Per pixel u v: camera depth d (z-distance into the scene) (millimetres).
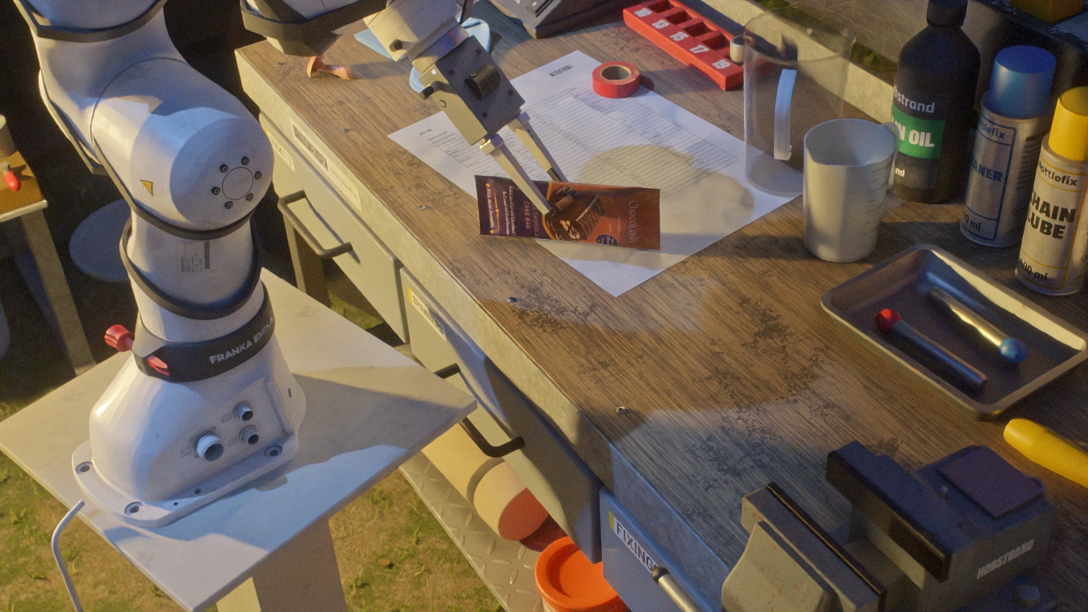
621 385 1338
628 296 1441
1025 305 1345
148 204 1127
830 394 1311
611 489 1315
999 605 1100
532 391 1400
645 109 1716
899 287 1418
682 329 1396
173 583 1231
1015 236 1454
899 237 1487
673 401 1317
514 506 1854
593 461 1328
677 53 1797
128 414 1284
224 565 1242
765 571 1030
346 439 1354
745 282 1446
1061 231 1349
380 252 1653
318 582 1521
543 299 1446
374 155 1677
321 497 1297
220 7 3328
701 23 1835
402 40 1419
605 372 1354
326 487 1307
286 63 1861
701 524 1199
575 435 1344
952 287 1408
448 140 1691
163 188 1093
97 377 1448
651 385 1336
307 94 1796
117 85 1132
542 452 1426
